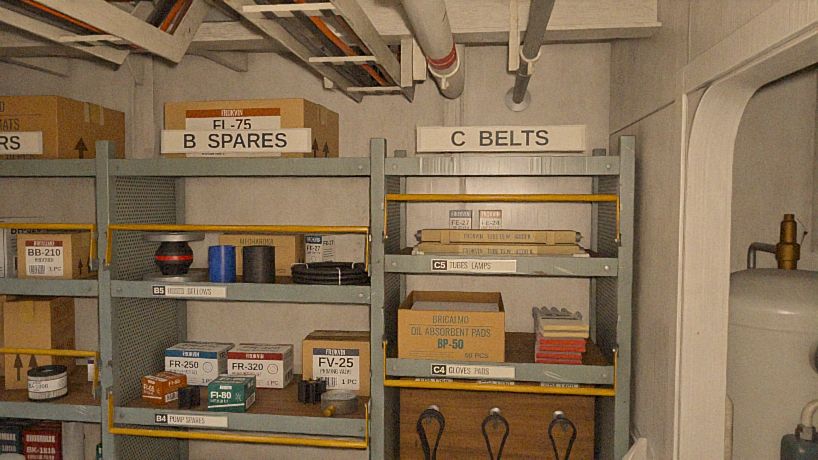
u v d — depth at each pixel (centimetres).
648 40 139.4
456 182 192.2
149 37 108.8
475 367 151.8
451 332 155.4
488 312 154.2
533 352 165.7
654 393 131.3
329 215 198.0
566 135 146.1
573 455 177.3
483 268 150.3
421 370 153.8
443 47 108.7
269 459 204.8
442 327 155.6
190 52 196.4
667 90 123.9
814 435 131.6
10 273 173.0
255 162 156.7
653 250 133.3
